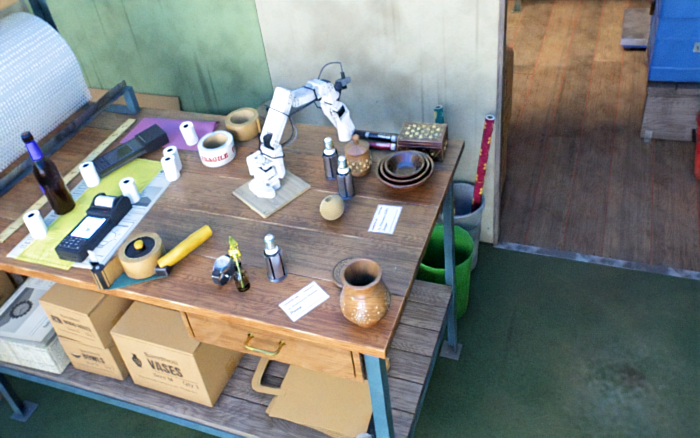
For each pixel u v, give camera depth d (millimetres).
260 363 1950
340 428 1749
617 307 2333
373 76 2416
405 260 1470
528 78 3649
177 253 1541
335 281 1435
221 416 1851
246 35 2528
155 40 2722
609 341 2227
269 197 1711
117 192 1841
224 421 1837
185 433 2176
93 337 1895
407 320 2026
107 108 2238
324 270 1482
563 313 2343
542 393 2106
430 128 1762
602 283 2428
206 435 2158
